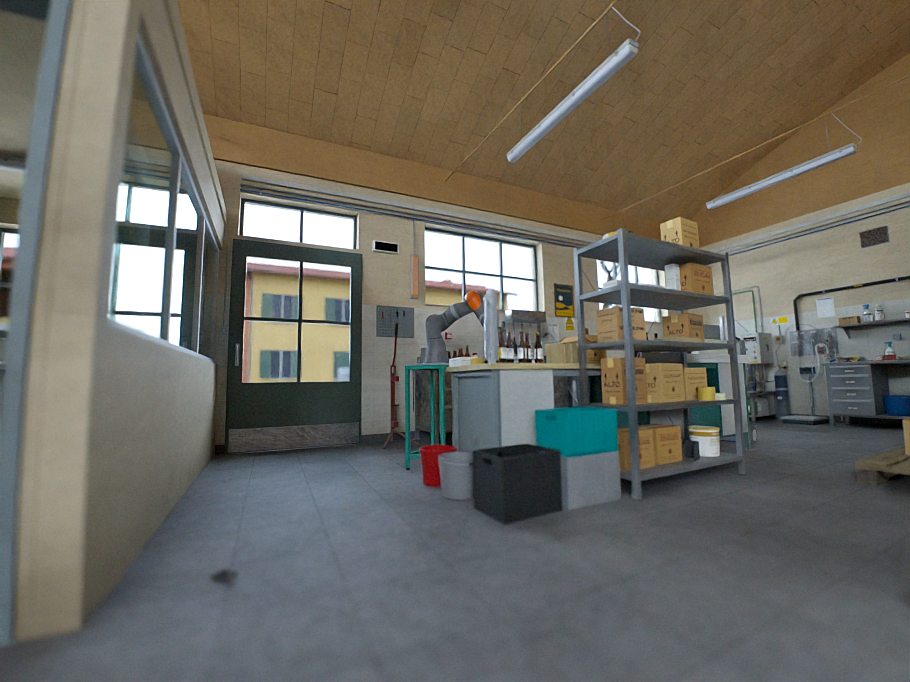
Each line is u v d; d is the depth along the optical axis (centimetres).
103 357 125.5
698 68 473.4
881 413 473.6
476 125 497.3
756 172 648.5
